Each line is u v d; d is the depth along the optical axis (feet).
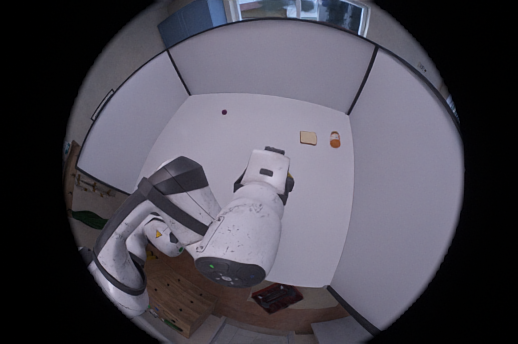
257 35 1.618
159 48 2.415
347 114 2.832
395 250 0.588
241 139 2.709
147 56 2.148
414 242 0.377
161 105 2.804
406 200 0.701
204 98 3.578
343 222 1.882
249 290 3.531
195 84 3.316
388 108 1.115
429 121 0.345
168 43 2.476
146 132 2.605
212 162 2.546
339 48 1.359
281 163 0.651
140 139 2.450
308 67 2.123
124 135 1.834
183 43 1.704
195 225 0.442
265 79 2.809
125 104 1.517
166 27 1.500
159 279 2.421
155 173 0.389
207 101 3.469
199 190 0.498
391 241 0.716
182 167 0.449
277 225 0.458
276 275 1.632
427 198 0.389
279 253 1.798
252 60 2.313
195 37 1.592
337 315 2.238
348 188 2.115
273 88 3.032
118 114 1.414
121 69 1.304
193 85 3.365
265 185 0.631
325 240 1.802
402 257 0.437
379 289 0.446
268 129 2.763
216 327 1.806
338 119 2.799
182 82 3.166
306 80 2.482
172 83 2.801
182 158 0.496
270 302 2.978
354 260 1.218
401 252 0.487
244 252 0.294
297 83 2.656
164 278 2.691
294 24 1.191
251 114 2.999
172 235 0.465
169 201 0.386
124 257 0.207
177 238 0.455
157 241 0.778
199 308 2.066
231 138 2.745
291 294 3.086
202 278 3.741
